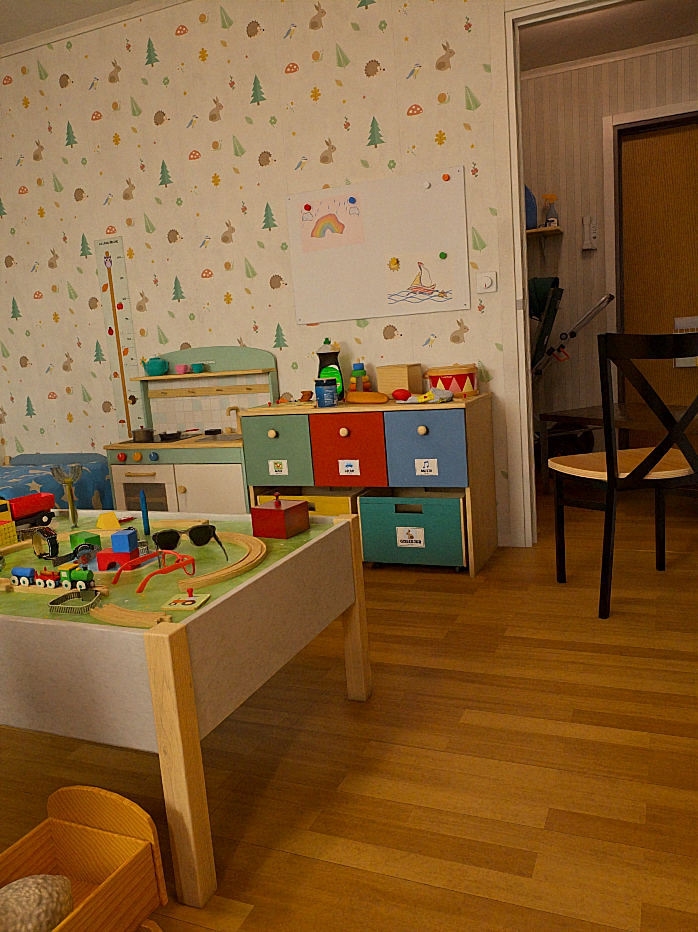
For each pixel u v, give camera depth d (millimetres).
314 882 1269
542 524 3446
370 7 2963
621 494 3917
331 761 1631
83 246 3724
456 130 2920
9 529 1880
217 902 1240
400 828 1391
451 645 2189
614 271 4635
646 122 4429
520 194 2907
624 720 1706
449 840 1348
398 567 2969
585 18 3878
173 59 3343
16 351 4025
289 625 1525
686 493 2454
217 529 1897
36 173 3756
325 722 1801
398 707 1847
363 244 3141
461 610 2458
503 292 2951
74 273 3777
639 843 1302
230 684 1320
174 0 3272
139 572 1571
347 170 3122
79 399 3914
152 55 3380
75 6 3316
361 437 2828
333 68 3066
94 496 3640
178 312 3576
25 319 3959
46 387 3988
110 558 1594
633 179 4632
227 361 3484
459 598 2570
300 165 3199
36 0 3234
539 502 3881
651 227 4642
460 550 2774
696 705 1747
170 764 1194
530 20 2785
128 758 1708
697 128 4449
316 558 1642
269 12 3129
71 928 1005
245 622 1367
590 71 4496
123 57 3440
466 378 2887
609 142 4515
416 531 2830
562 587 2600
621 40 4222
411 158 3009
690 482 2252
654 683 1867
